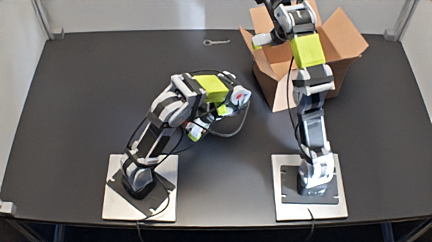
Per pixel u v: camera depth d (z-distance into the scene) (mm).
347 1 1481
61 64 1503
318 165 1054
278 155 1257
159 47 1552
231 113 1130
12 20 1264
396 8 1495
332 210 1148
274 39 1128
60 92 1422
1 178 1199
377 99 1414
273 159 1249
